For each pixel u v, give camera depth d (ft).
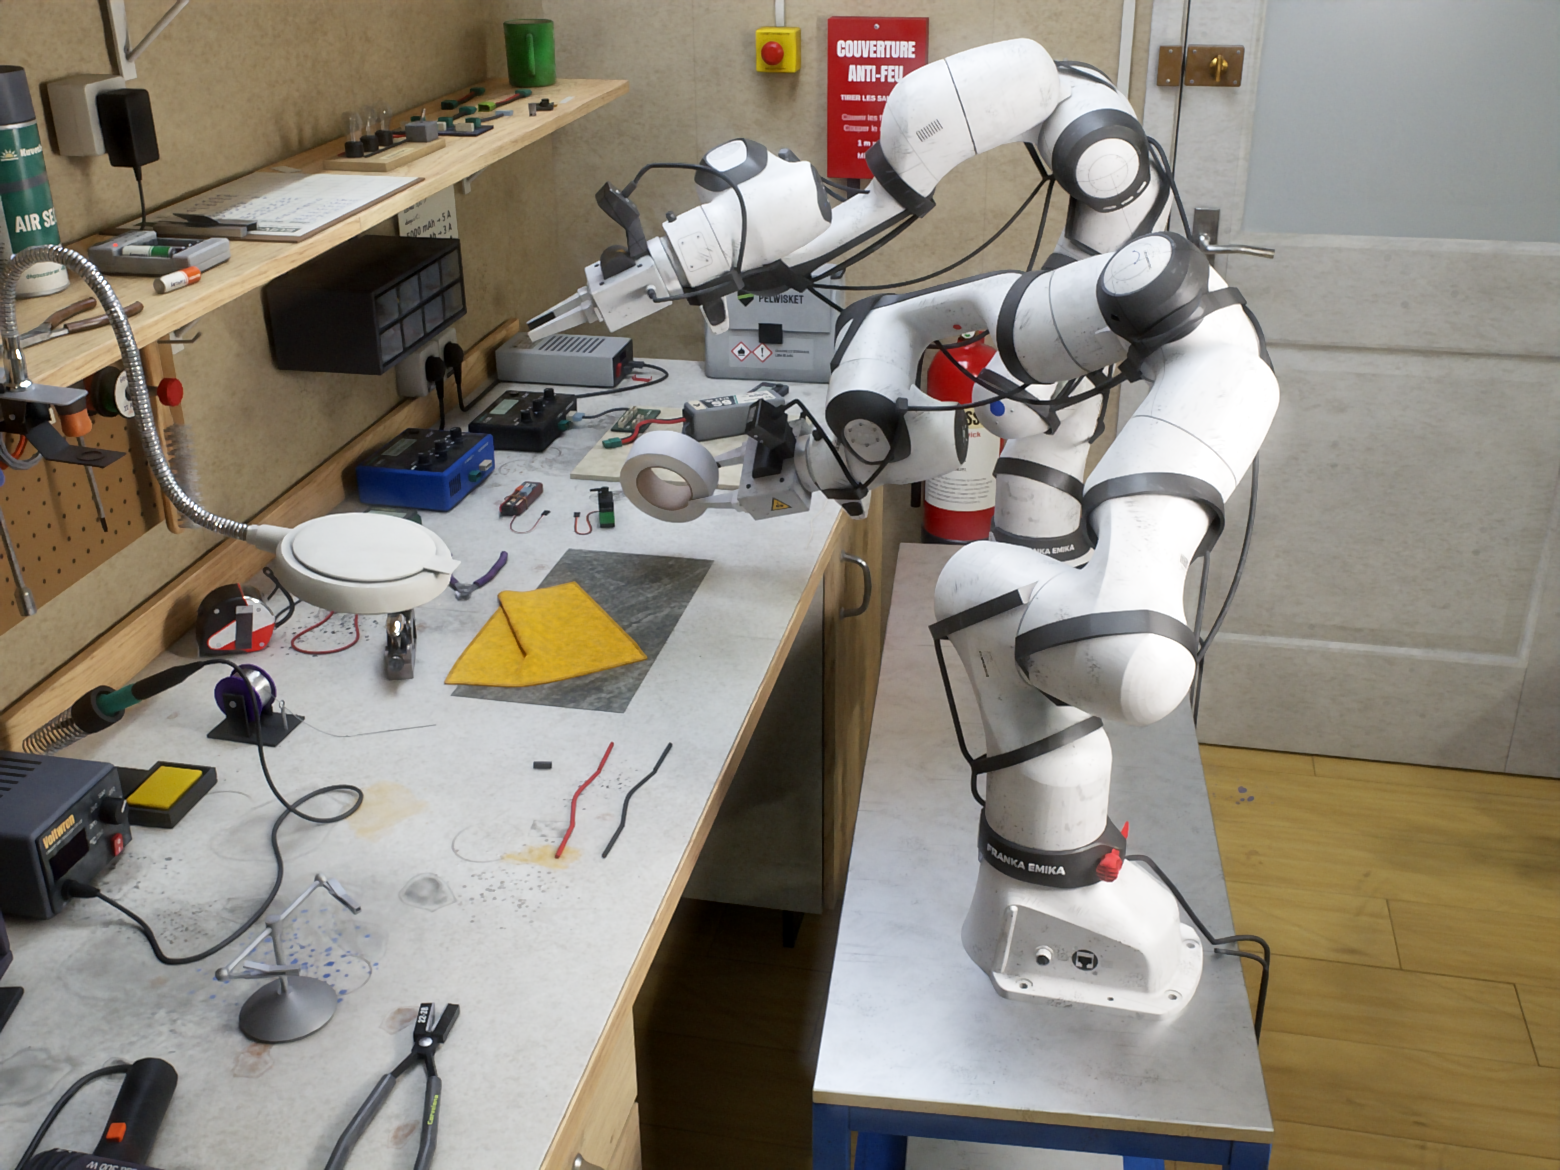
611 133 9.737
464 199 8.616
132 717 5.580
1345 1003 8.324
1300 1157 7.372
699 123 9.596
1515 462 9.420
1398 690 10.162
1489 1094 7.718
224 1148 3.756
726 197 5.712
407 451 7.370
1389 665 10.104
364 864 4.774
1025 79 5.661
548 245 9.932
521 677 5.772
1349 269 9.154
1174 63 8.789
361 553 3.877
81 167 5.447
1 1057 4.043
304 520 6.995
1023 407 6.270
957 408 5.658
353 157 6.452
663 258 5.667
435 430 7.620
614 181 9.859
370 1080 3.953
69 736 5.002
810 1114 7.654
